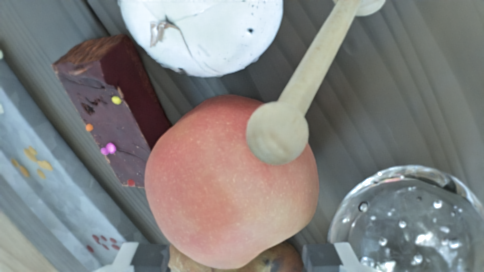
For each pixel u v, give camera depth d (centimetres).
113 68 21.3
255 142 8.2
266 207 17.2
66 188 36.7
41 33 25.7
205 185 16.8
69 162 32.0
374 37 17.6
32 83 29.5
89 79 22.1
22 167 37.8
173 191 17.3
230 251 17.8
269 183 17.2
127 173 26.4
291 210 18.0
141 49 23.2
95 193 33.4
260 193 17.0
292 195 17.9
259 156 8.4
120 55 21.8
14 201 46.0
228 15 14.5
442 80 17.5
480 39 15.6
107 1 22.0
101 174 33.2
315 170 19.8
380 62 18.2
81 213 38.6
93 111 24.0
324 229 26.6
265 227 17.4
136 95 22.9
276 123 8.0
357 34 17.8
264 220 17.2
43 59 27.3
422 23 16.3
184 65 16.5
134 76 22.7
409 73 17.9
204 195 16.8
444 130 18.9
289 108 8.3
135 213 34.9
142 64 23.5
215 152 17.0
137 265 11.9
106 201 34.0
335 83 19.8
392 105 19.3
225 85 22.5
